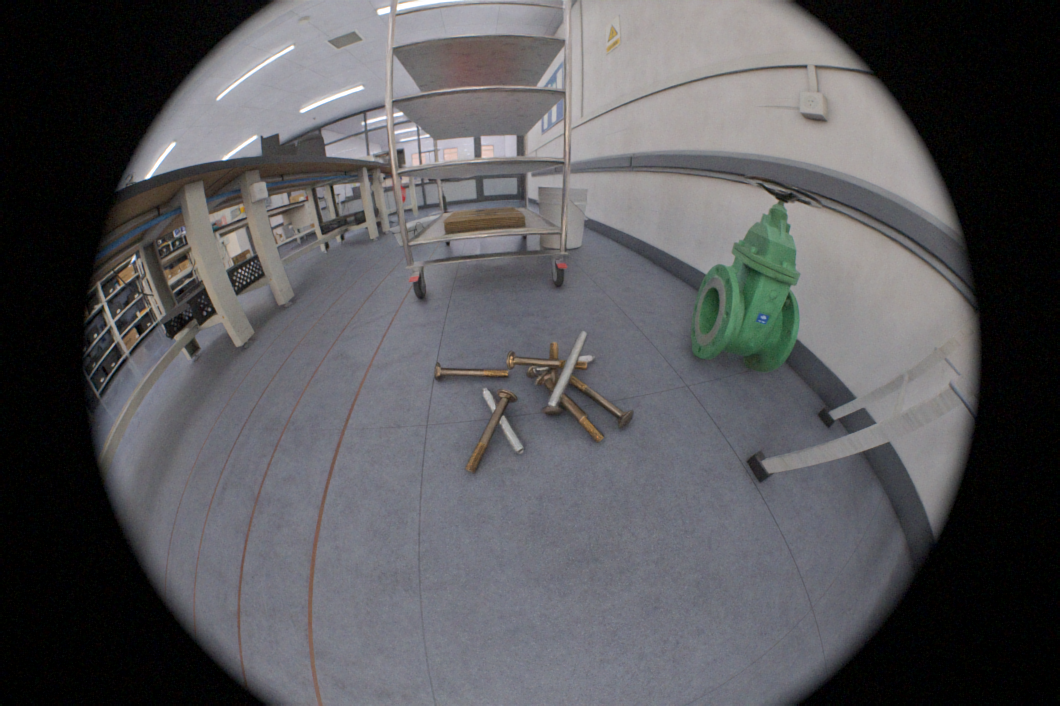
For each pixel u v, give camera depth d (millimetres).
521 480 361
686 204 907
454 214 1094
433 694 91
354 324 741
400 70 1832
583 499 334
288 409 437
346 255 1651
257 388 479
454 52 402
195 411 356
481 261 1203
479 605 210
